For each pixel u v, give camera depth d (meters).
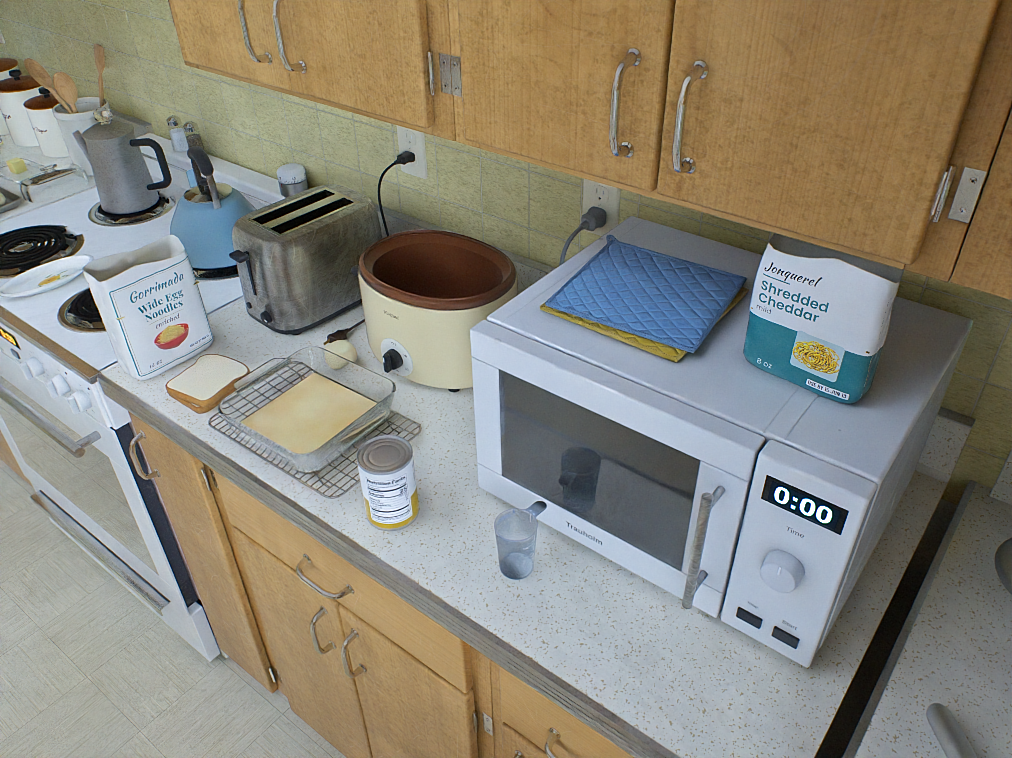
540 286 1.075
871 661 1.483
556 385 0.953
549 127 0.918
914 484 1.176
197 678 1.970
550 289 1.069
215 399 1.333
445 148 1.512
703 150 0.814
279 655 1.619
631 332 0.955
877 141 0.706
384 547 1.100
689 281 1.041
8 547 2.313
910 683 0.924
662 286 1.028
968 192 0.698
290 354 1.464
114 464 1.590
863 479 0.782
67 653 2.031
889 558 1.069
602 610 1.012
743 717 0.896
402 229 1.676
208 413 1.334
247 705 1.911
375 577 1.098
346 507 1.160
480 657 1.101
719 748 0.868
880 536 1.070
